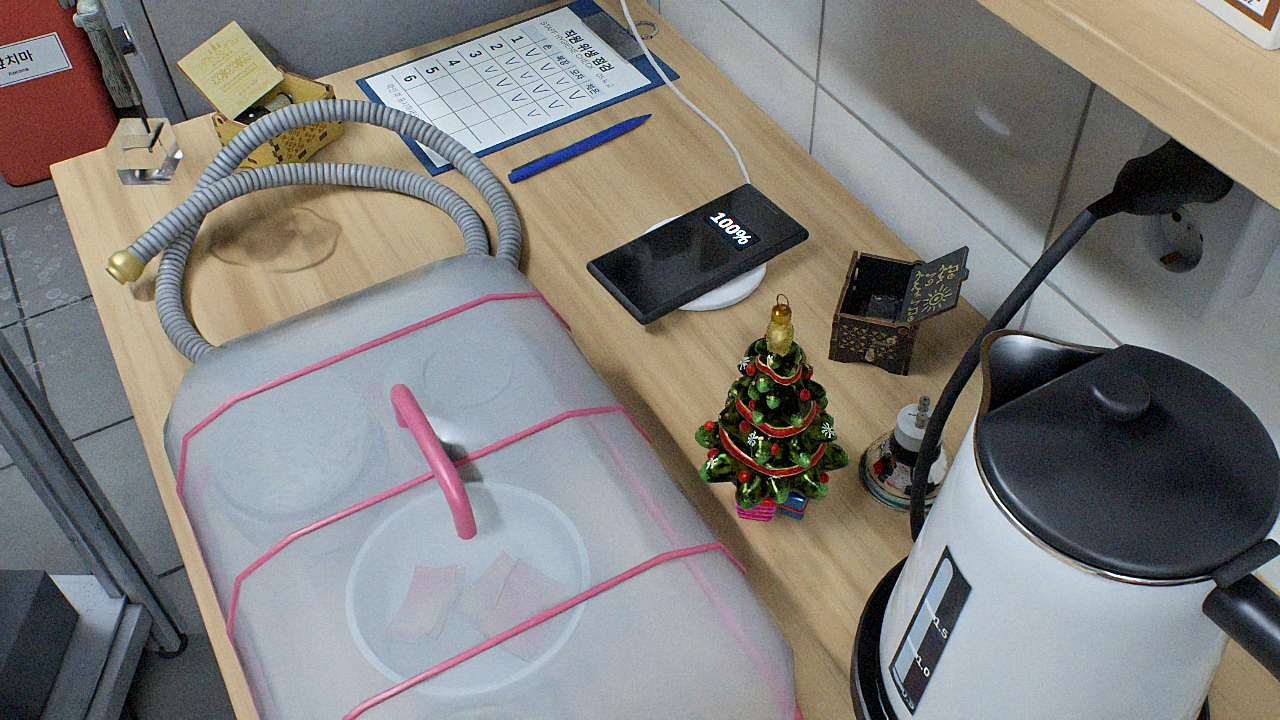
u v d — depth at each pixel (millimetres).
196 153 985
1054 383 498
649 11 1107
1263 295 611
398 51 1124
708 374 799
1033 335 526
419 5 1104
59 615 1321
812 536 709
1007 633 493
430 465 560
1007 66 717
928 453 615
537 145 975
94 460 1713
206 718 1436
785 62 948
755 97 1015
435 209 925
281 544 570
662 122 990
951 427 761
